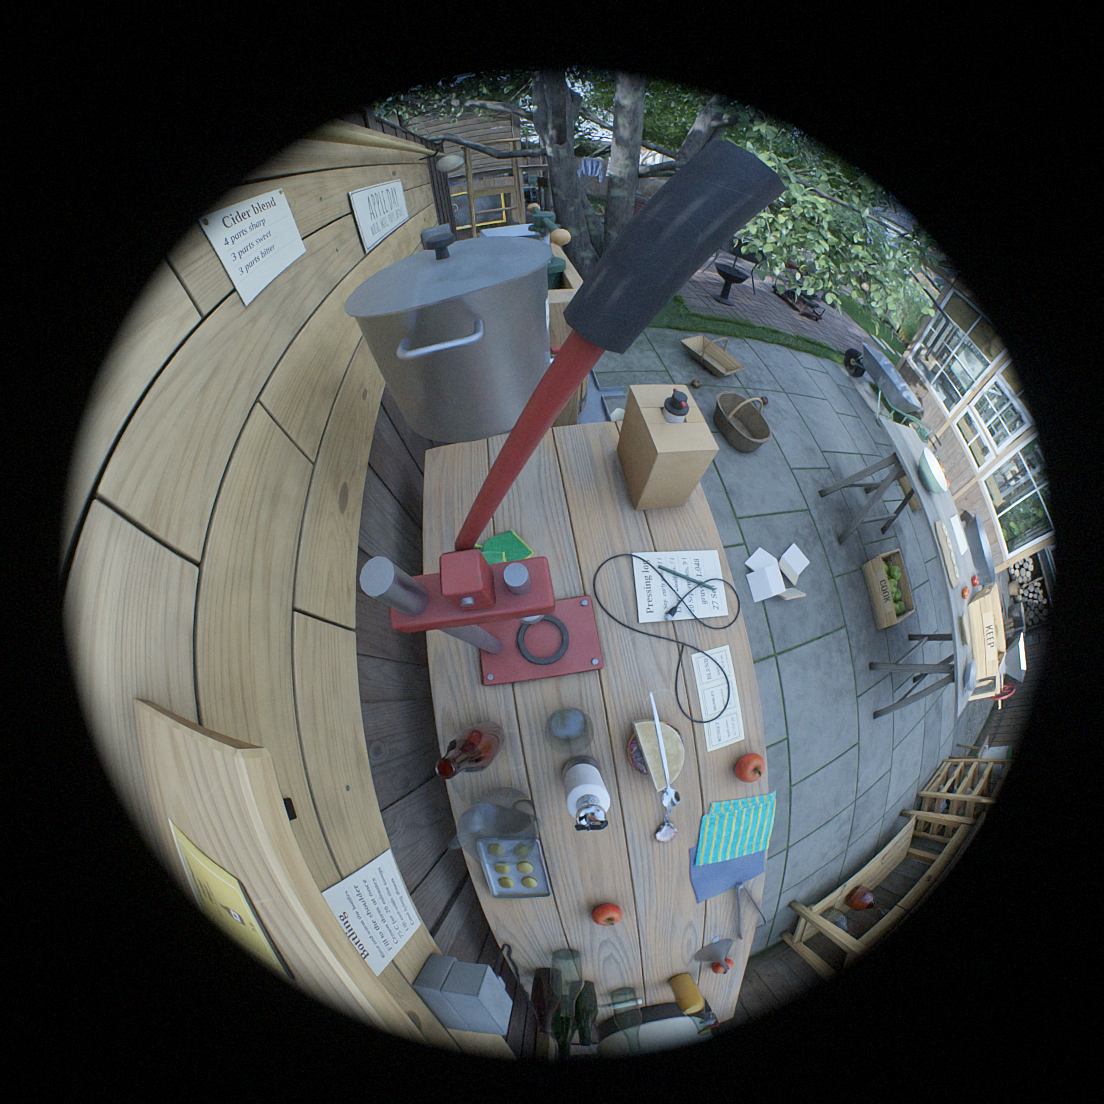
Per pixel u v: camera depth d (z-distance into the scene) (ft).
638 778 1.740
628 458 2.246
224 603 0.627
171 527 0.407
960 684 1.736
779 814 3.637
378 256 1.515
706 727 1.824
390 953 0.466
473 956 1.167
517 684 1.953
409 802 1.683
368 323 0.747
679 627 2.051
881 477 5.918
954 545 2.506
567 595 2.134
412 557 2.795
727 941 1.024
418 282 0.712
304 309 0.894
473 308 0.754
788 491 5.643
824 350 7.990
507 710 1.900
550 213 1.727
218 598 0.602
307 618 1.069
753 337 7.631
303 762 0.809
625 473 2.392
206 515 0.563
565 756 1.801
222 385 0.537
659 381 6.599
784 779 3.874
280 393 0.893
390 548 2.354
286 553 0.986
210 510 0.581
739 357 7.130
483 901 1.397
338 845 0.735
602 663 1.948
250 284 0.443
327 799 0.827
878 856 2.041
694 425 1.773
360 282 1.373
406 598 0.747
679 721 1.853
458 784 1.733
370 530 2.053
